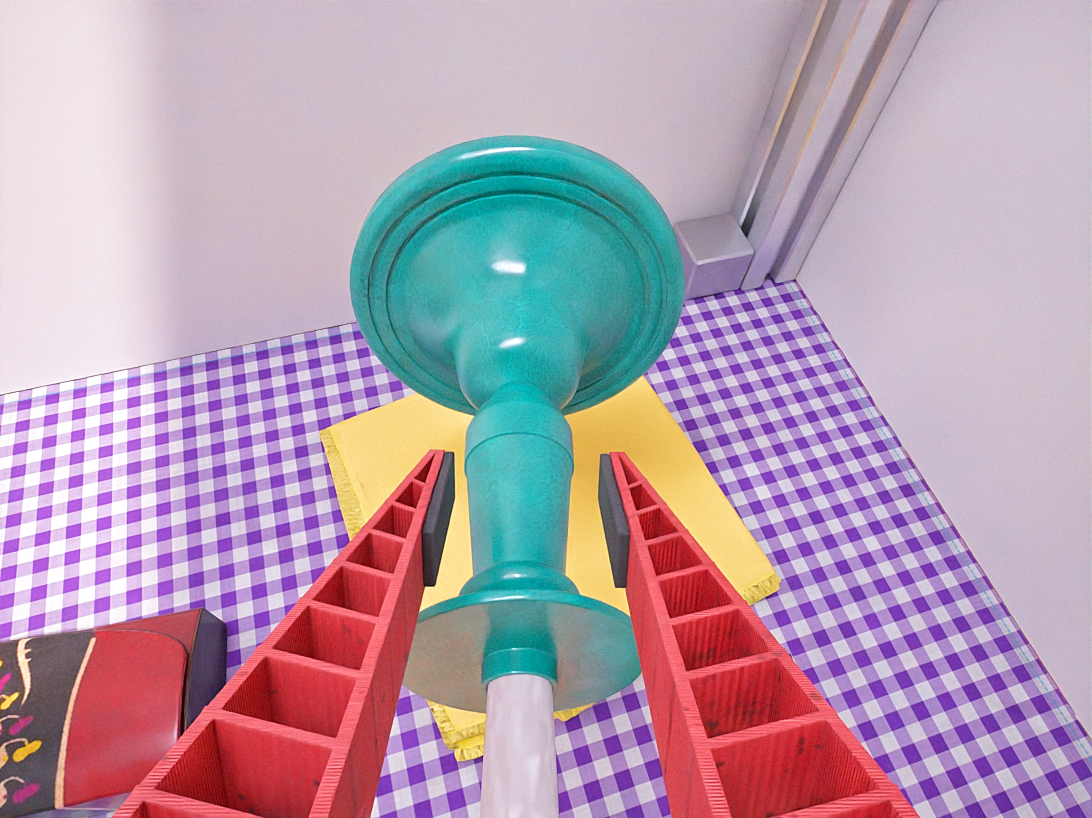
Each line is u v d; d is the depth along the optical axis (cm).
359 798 7.1
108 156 29.0
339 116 30.6
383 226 18.9
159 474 36.4
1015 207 29.1
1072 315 27.7
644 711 31.4
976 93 29.6
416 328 21.1
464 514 34.8
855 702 32.0
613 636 12.5
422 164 18.3
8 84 25.6
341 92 29.7
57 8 24.1
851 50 31.0
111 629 28.6
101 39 25.3
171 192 31.3
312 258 37.0
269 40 27.1
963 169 31.1
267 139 30.5
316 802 6.1
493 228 18.7
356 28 27.7
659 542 10.7
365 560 10.7
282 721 8.2
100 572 33.6
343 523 35.4
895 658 33.1
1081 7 24.7
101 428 37.7
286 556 34.4
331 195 34.0
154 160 29.8
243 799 7.3
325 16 27.0
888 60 32.2
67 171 29.0
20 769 25.0
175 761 6.5
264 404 38.9
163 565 33.9
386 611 8.8
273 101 29.2
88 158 28.8
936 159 32.4
